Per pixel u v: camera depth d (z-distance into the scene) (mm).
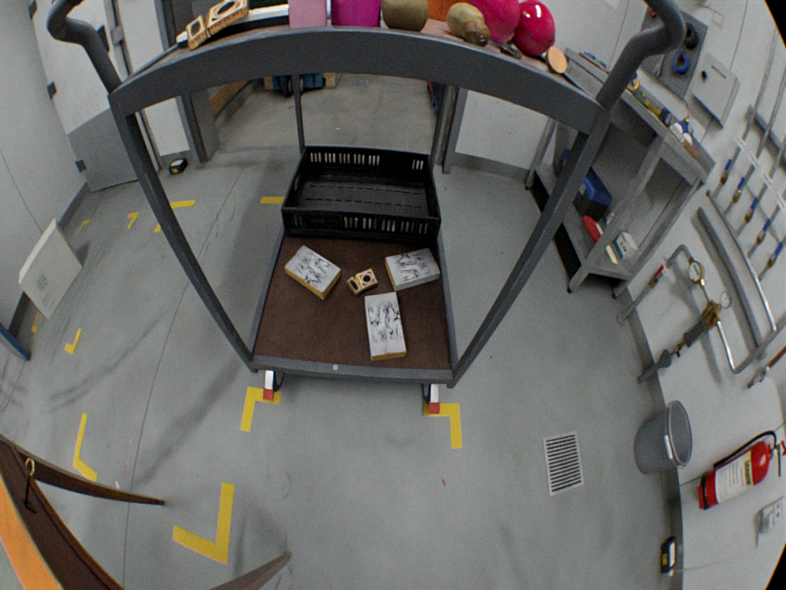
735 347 381
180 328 978
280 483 745
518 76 205
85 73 775
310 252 918
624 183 1154
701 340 602
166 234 363
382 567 640
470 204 1517
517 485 773
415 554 664
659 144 558
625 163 1122
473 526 708
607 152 1275
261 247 1235
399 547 675
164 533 569
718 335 494
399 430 869
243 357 697
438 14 338
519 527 696
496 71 206
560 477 772
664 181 824
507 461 819
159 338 939
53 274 836
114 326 927
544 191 1725
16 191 586
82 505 476
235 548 611
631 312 1130
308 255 911
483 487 775
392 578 623
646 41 111
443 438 861
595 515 677
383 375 739
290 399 892
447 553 665
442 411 909
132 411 758
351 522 708
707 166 498
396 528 706
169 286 1079
